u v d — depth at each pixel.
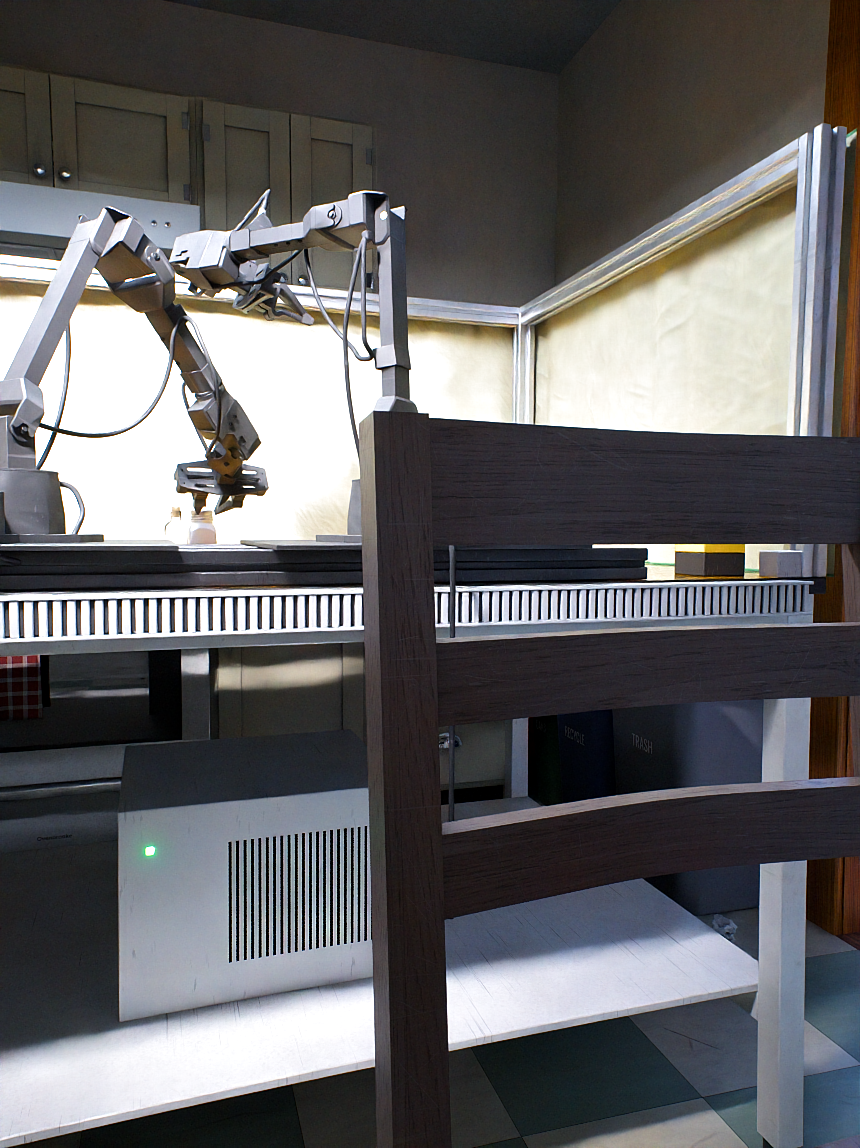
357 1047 1.052
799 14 1.935
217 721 2.287
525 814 0.518
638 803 0.541
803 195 1.119
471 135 3.002
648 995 1.172
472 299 3.040
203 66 2.729
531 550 1.012
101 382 1.744
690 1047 1.440
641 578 1.062
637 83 2.580
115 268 1.105
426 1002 0.472
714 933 1.352
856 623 0.603
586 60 2.886
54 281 1.035
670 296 1.486
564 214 3.050
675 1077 1.363
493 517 0.516
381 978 0.480
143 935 1.108
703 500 0.575
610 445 0.550
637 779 2.054
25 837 2.101
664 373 1.501
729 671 0.571
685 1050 1.432
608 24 2.745
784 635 0.579
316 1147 1.207
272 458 1.865
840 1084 1.356
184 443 1.797
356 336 1.897
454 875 0.487
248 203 2.492
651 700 0.555
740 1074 1.373
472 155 3.007
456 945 1.304
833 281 1.110
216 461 1.305
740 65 2.127
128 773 1.261
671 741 1.902
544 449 0.529
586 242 2.893
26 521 0.934
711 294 1.380
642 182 2.555
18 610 0.803
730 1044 1.450
